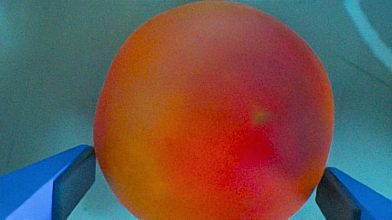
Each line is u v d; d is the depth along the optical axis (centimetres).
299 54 10.6
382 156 15.9
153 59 10.2
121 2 14.4
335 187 11.2
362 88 15.8
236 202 10.0
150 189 10.2
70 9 14.1
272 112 9.7
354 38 15.8
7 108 13.7
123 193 10.9
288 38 10.8
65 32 14.1
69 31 14.1
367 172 15.8
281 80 9.9
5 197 8.3
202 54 9.9
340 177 11.9
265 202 10.1
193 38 10.1
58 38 14.0
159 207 10.4
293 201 10.6
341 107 15.6
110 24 14.3
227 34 10.2
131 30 14.4
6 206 7.9
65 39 14.1
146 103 9.9
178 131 9.7
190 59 9.9
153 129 9.8
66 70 14.1
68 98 14.0
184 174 9.8
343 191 10.9
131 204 11.0
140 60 10.4
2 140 13.7
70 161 11.2
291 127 9.8
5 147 13.7
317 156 10.5
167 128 9.7
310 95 10.3
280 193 10.1
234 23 10.4
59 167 10.6
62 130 14.0
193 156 9.7
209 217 10.2
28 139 13.8
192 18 10.6
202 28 10.3
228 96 9.6
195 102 9.6
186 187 9.9
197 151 9.6
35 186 9.1
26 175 9.8
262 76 9.8
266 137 9.6
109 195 14.2
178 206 10.2
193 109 9.6
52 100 14.0
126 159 10.3
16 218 7.9
